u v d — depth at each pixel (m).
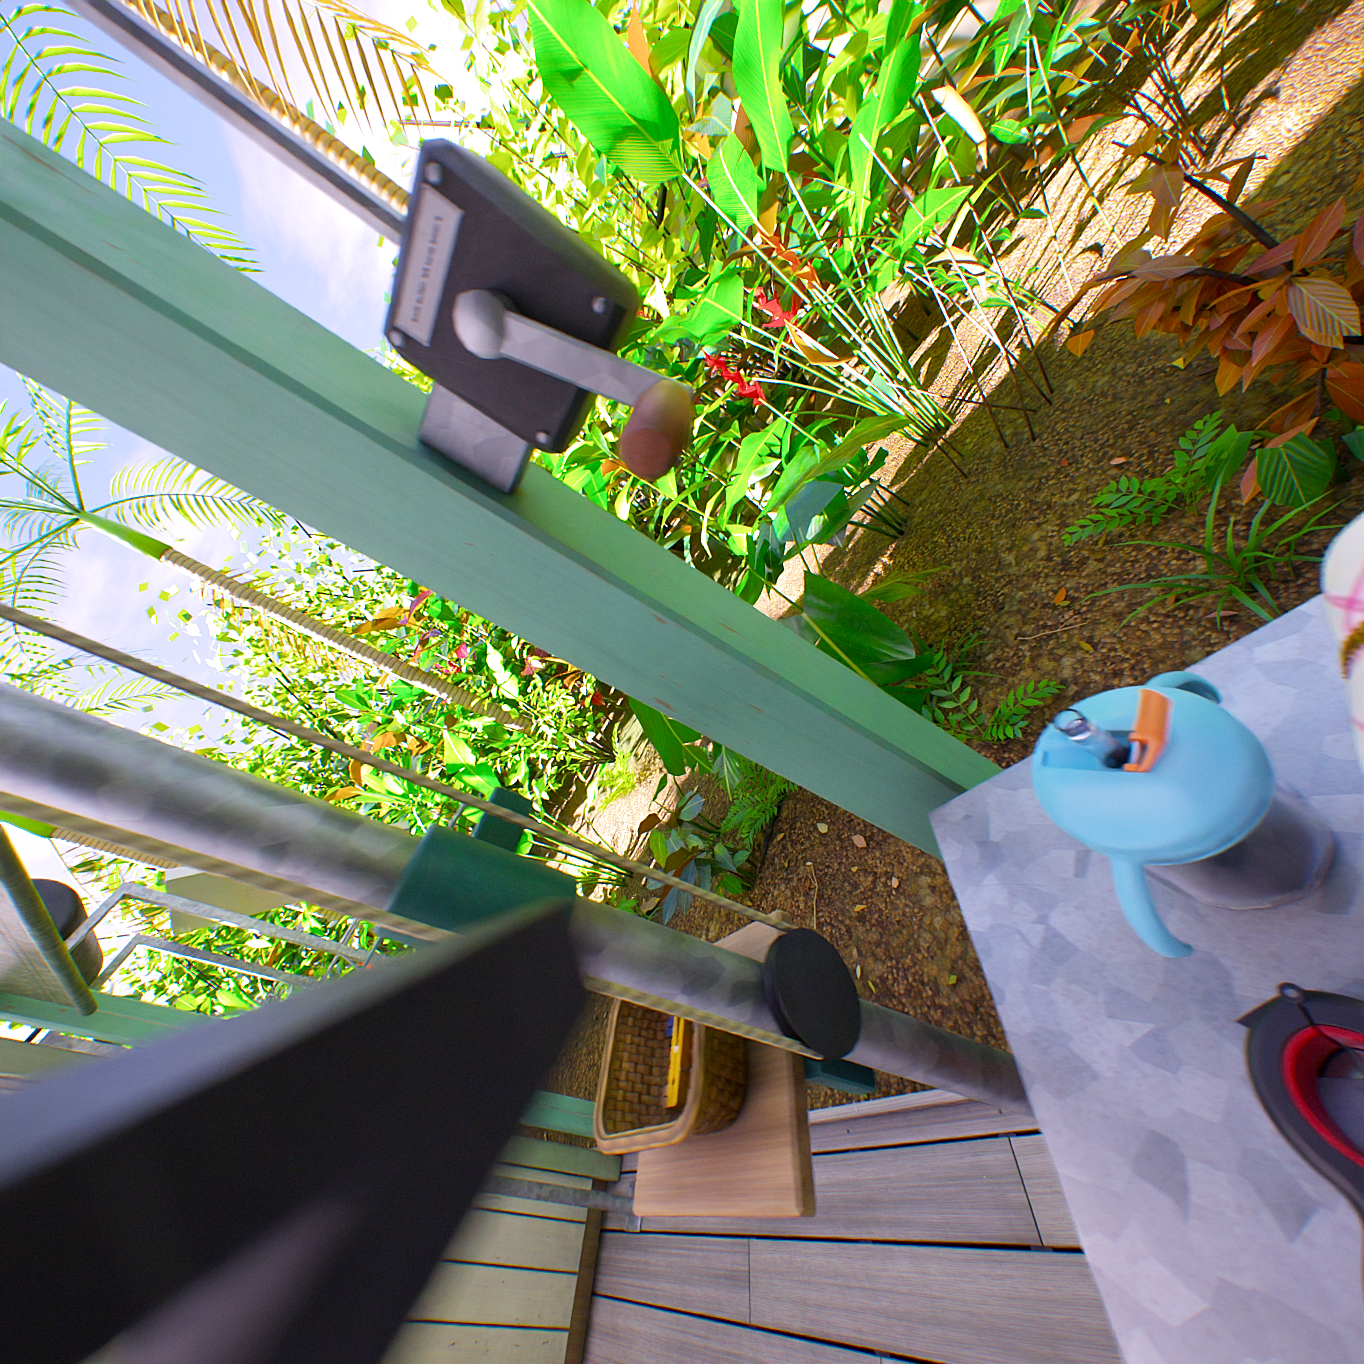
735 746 0.423
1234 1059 0.217
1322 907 0.217
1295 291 0.996
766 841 2.354
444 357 0.248
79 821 0.184
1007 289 1.903
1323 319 0.971
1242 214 1.123
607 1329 1.553
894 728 0.437
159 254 0.270
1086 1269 0.792
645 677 0.380
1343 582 0.160
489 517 0.306
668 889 2.150
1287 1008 0.196
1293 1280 0.182
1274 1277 0.186
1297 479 1.087
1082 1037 0.263
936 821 0.401
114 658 0.223
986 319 1.870
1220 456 1.228
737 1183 0.346
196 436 0.287
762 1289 1.208
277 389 0.268
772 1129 0.342
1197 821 0.188
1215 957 0.236
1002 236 1.790
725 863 2.074
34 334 0.259
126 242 0.261
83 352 0.263
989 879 0.343
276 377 0.266
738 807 2.557
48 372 0.271
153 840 0.193
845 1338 1.019
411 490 0.299
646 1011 0.493
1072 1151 0.246
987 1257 0.897
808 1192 0.310
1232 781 0.185
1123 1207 0.224
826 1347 1.040
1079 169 1.916
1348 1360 0.167
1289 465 1.087
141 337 0.257
